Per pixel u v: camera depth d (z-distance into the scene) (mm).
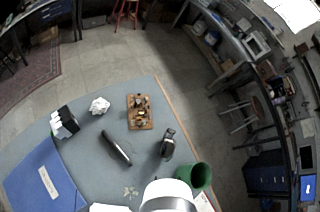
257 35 856
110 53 1170
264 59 1121
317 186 892
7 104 503
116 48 1212
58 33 849
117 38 1240
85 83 1010
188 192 168
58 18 661
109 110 361
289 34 597
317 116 768
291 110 1015
